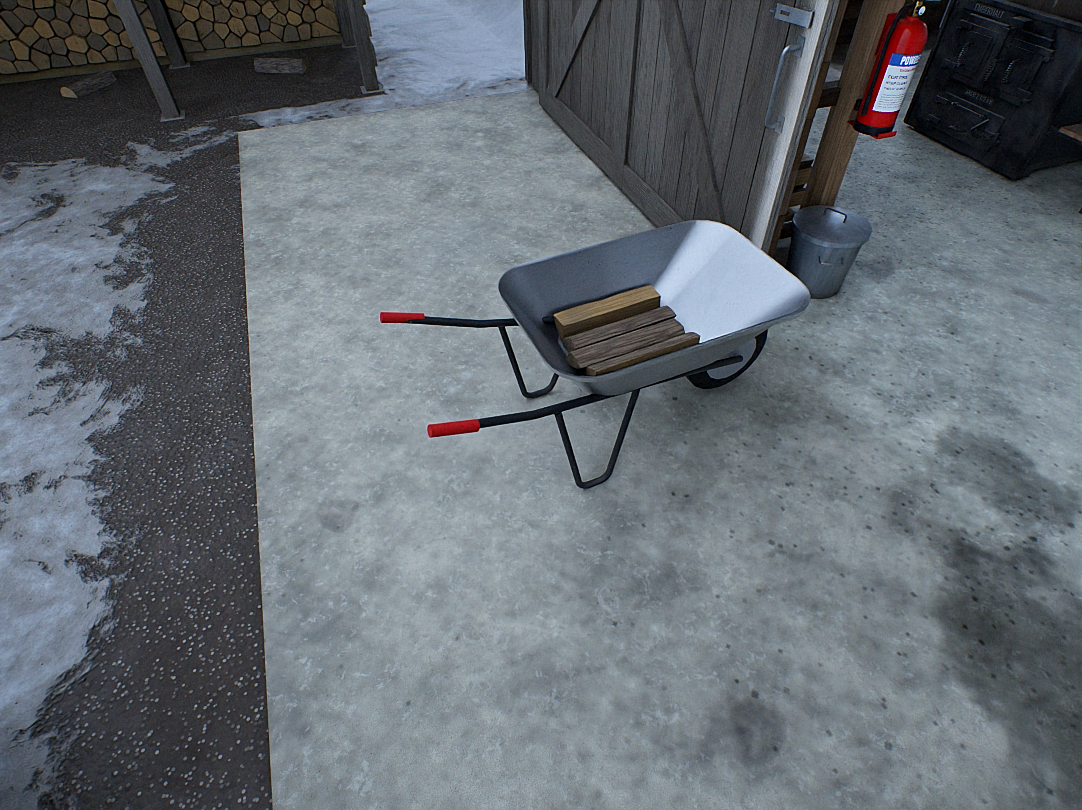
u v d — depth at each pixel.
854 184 3.489
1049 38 3.116
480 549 1.892
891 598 1.767
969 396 2.323
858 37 2.405
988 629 1.702
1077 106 3.276
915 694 1.586
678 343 1.937
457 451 2.163
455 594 1.790
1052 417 2.245
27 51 4.633
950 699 1.576
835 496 2.014
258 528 1.952
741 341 1.846
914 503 1.992
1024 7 3.214
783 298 1.907
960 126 3.638
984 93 3.494
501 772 1.473
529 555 1.876
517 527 1.945
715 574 1.825
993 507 1.978
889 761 1.480
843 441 2.176
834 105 2.597
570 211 3.312
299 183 3.567
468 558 1.871
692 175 2.752
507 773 1.471
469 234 3.160
